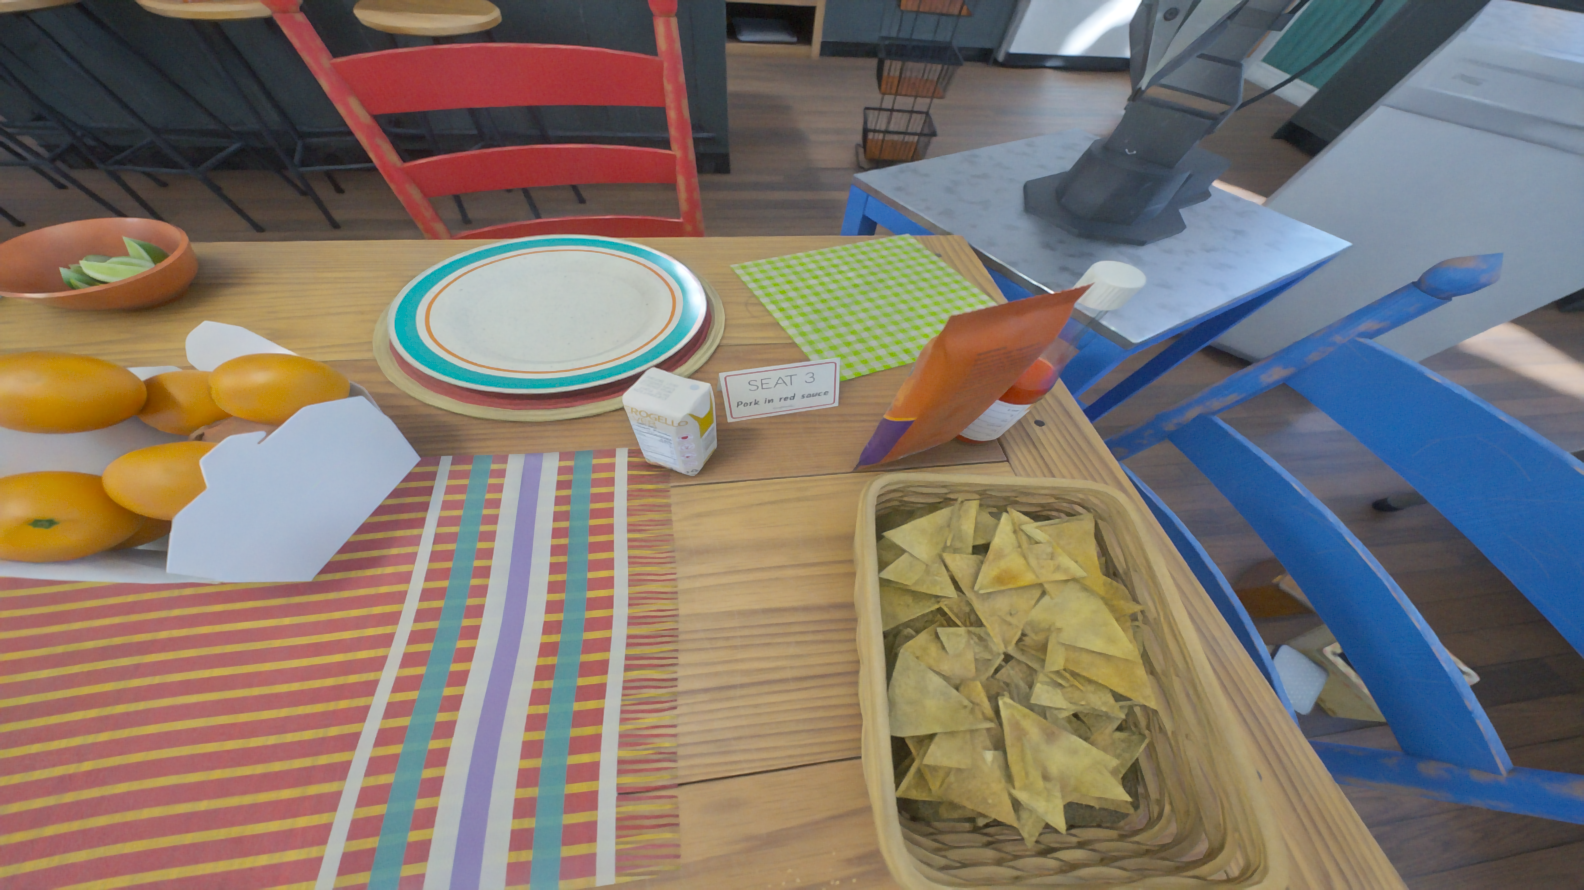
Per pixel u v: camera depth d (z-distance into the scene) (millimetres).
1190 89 525
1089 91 2986
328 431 261
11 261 389
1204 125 534
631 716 266
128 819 226
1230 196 718
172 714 251
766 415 396
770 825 242
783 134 2335
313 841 226
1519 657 1049
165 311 420
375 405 291
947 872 200
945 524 297
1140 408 1413
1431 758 339
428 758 247
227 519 226
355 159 1841
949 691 247
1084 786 226
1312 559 415
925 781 233
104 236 420
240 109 1651
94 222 414
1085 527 296
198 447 223
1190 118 536
